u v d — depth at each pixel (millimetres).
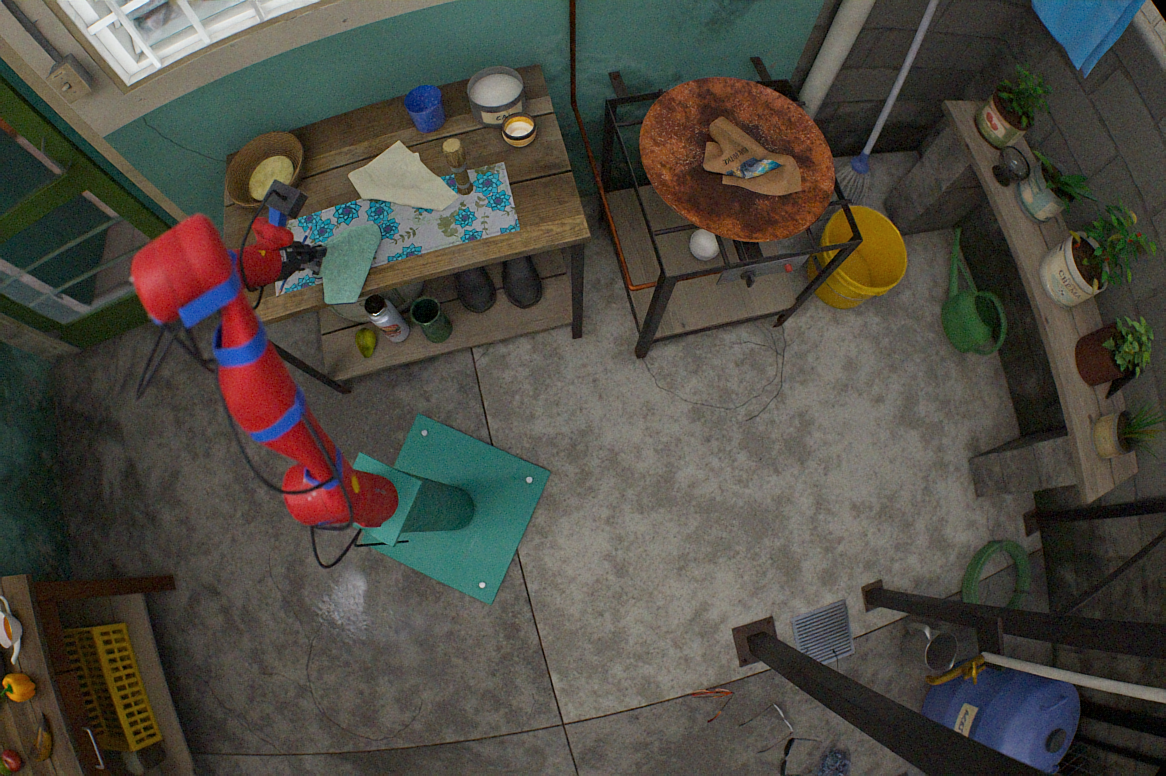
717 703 1814
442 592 1894
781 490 1952
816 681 1231
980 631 1167
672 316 1856
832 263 1511
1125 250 1069
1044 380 1783
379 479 1095
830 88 1715
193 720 1773
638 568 1908
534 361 2040
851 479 1956
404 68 1292
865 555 1904
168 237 538
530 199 1309
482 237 1291
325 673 1832
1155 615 1196
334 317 1910
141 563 1894
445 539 1916
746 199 1352
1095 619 803
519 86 1307
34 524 1708
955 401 2006
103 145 1112
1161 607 1170
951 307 1990
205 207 1545
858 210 1879
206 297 571
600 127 1747
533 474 1956
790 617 1868
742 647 1846
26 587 1085
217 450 1983
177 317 570
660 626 1870
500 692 1828
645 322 1729
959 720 1514
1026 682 1360
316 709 1804
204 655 1831
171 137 1207
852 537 1917
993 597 1856
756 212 1345
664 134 1382
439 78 1365
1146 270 1162
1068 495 1709
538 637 1867
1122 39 917
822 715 1793
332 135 1354
